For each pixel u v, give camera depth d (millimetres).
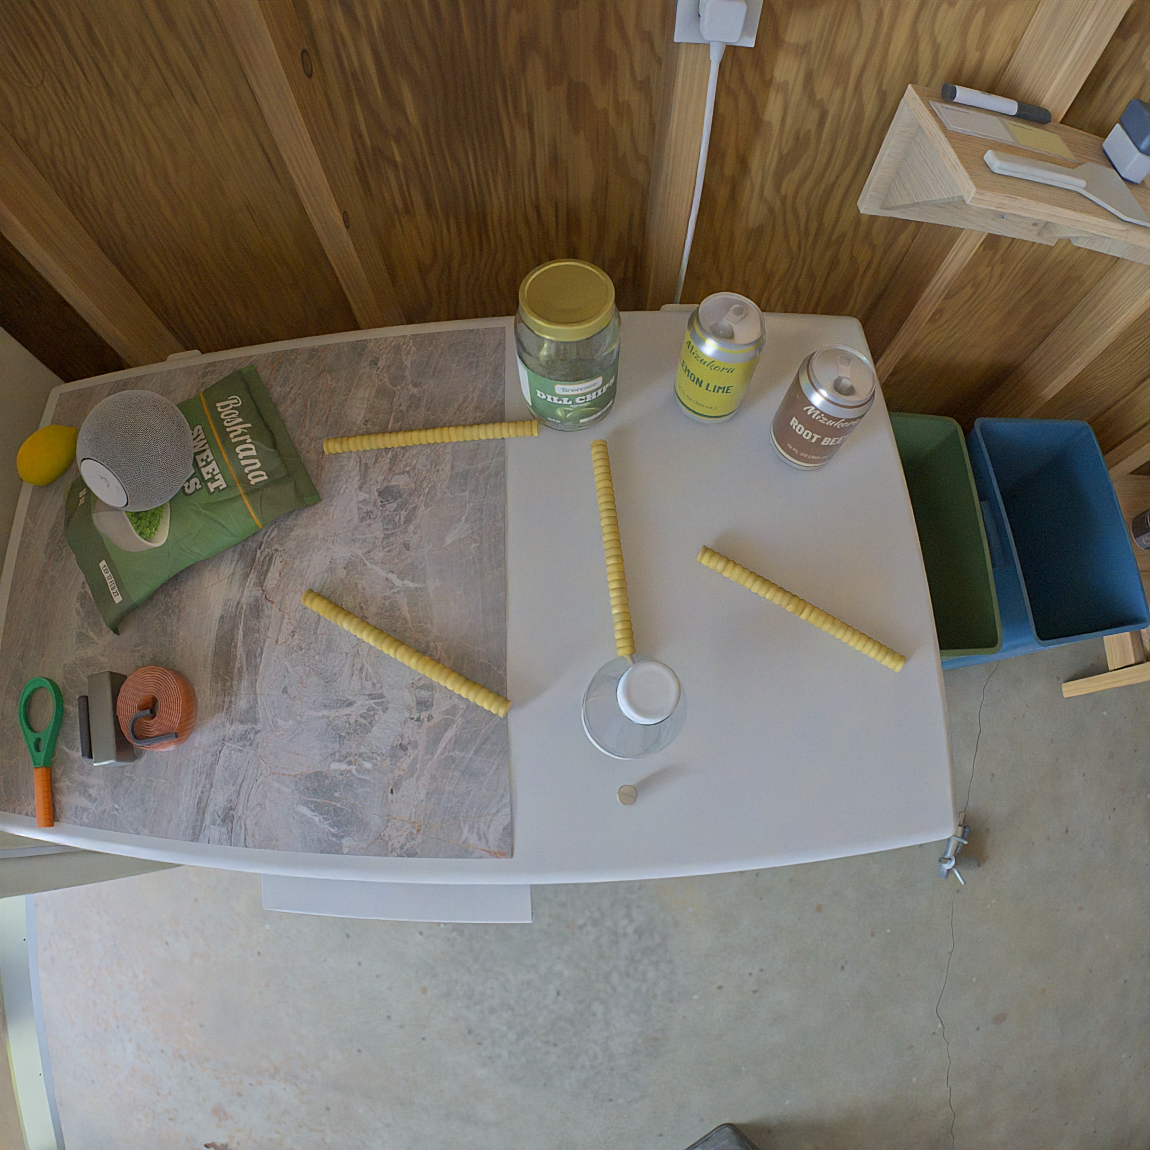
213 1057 1083
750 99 564
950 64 478
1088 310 801
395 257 793
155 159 562
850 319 602
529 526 537
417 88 543
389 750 483
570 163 659
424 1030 1121
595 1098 1069
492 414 569
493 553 529
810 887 1196
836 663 496
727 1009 1123
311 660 505
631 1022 1122
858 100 548
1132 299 695
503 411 570
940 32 443
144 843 458
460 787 473
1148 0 318
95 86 444
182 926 1180
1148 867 1138
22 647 512
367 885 468
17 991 1088
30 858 579
